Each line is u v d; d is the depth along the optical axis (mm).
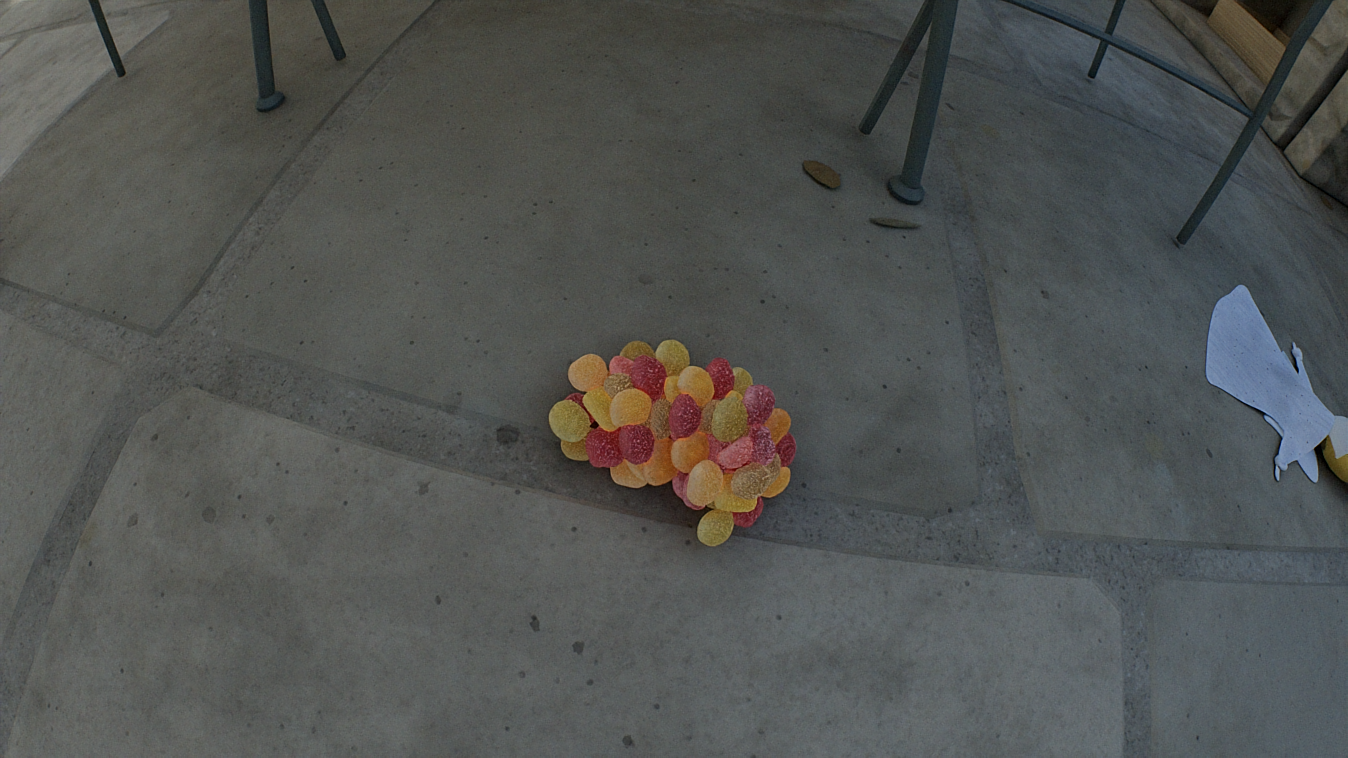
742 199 516
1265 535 317
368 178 528
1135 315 456
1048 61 758
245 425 380
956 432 388
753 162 547
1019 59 751
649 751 276
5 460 344
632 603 325
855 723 281
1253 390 399
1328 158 623
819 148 565
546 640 311
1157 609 299
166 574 313
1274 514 327
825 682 296
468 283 456
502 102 597
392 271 463
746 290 457
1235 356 424
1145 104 728
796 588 329
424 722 280
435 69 640
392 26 712
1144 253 508
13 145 620
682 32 696
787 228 498
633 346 380
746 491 310
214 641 293
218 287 456
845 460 377
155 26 803
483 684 295
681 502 364
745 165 544
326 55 674
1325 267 536
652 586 331
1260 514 329
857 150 567
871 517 357
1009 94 671
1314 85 610
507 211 502
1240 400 399
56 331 425
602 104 596
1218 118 762
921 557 341
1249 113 361
